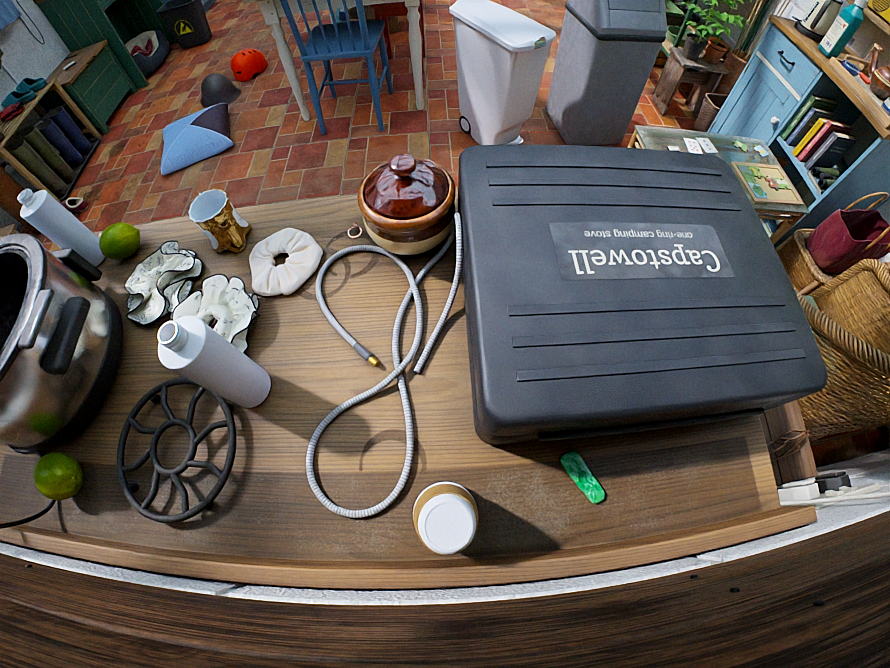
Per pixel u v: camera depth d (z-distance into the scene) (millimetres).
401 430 407
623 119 1717
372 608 256
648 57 1400
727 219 376
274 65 2331
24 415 314
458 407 417
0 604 148
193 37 2530
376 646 181
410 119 1977
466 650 173
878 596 121
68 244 452
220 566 304
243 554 353
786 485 454
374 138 1914
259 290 470
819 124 1129
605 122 1723
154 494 359
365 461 394
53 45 1808
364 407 418
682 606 190
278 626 206
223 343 332
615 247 357
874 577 142
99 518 360
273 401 422
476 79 1555
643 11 1377
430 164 447
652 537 342
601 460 389
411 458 388
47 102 1805
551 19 2563
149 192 1834
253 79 2265
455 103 2036
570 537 358
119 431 405
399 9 1817
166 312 469
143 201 1807
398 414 414
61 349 321
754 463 378
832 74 993
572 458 384
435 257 488
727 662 114
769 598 167
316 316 466
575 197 385
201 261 501
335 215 533
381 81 1831
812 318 665
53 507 362
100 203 1831
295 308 471
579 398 297
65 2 1652
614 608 212
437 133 1919
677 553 303
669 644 144
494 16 1316
